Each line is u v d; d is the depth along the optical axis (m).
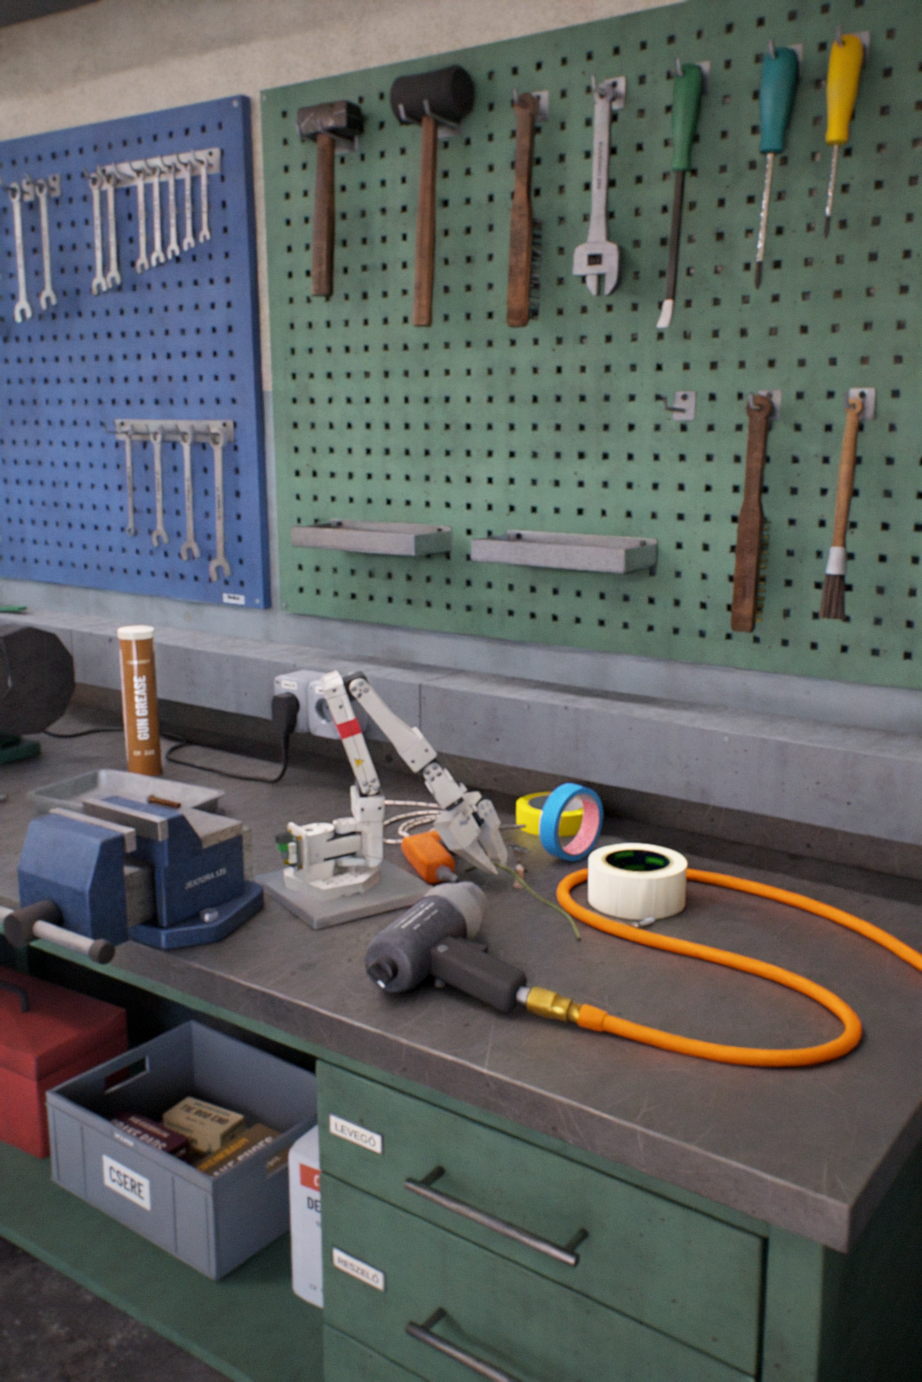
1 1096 2.157
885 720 1.541
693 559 1.629
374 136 1.803
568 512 1.727
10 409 2.415
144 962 1.358
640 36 1.545
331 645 2.064
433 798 1.862
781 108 1.419
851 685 1.558
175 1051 2.217
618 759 1.637
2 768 2.027
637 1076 1.085
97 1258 1.882
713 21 1.490
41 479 2.400
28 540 2.459
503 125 1.678
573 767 1.681
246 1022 1.341
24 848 1.303
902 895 1.489
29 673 1.965
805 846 1.613
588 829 1.630
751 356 1.535
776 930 1.388
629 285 1.612
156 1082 2.192
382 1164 1.257
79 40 2.147
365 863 1.477
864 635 1.516
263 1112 2.155
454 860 1.605
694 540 1.623
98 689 2.420
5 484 2.469
